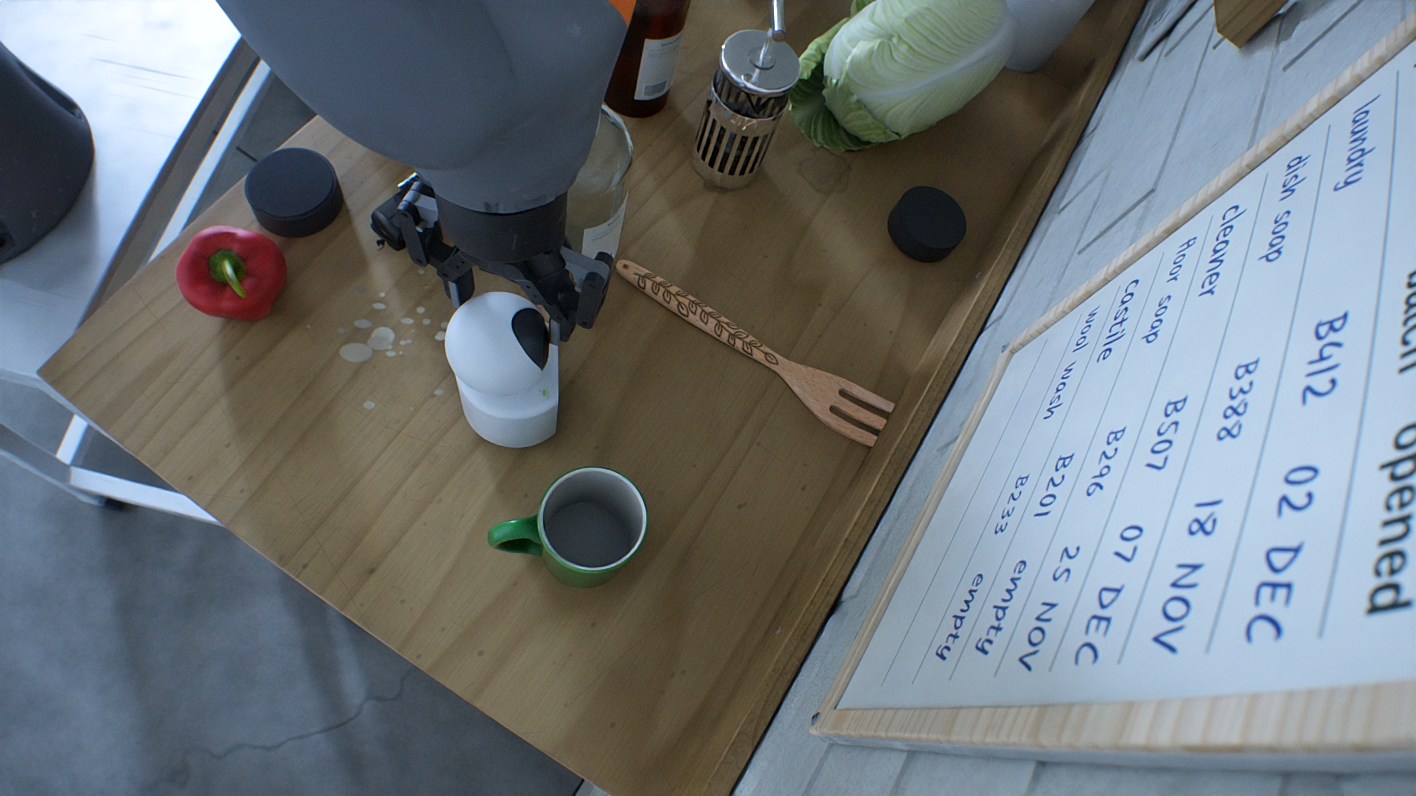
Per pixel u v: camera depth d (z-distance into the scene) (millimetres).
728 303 766
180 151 740
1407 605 144
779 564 685
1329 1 396
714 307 761
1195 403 274
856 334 790
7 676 1181
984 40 794
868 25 759
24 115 609
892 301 815
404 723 1332
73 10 751
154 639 1272
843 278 810
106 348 606
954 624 349
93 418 585
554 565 576
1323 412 205
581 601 633
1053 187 808
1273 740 151
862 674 416
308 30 246
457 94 266
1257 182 332
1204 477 242
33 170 630
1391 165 237
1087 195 668
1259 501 209
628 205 778
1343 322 218
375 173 723
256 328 645
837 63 780
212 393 617
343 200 705
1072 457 344
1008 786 255
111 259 675
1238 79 473
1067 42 1049
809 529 703
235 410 617
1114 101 807
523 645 611
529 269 488
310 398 636
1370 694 135
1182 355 305
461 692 588
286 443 619
